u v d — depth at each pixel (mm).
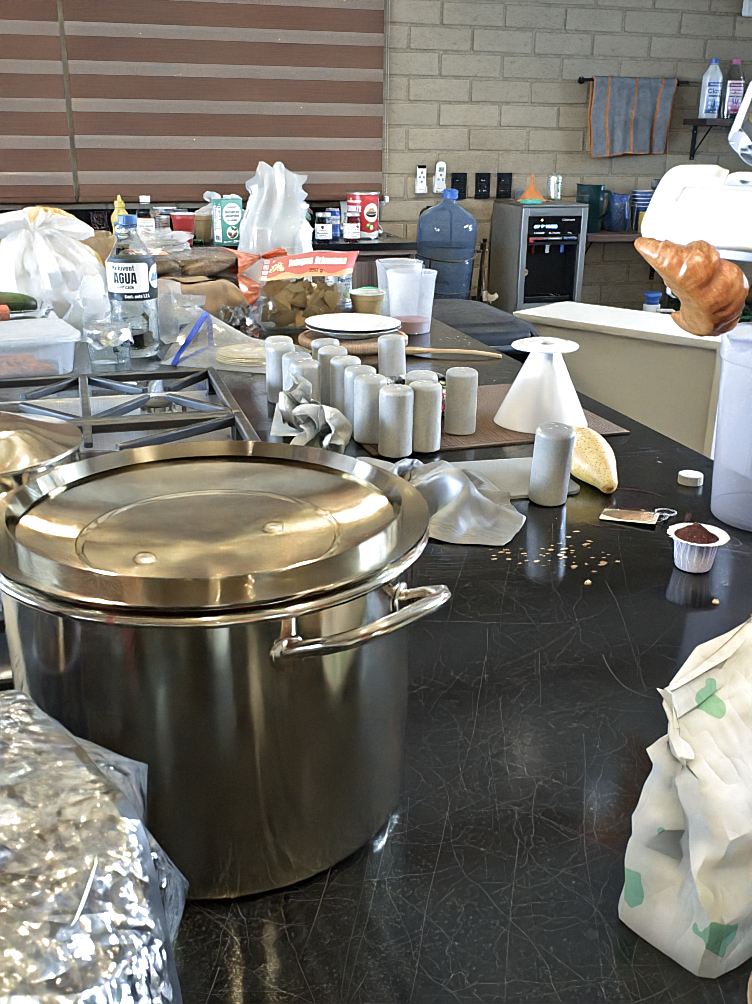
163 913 335
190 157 4250
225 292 2200
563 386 1469
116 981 299
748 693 542
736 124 903
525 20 4501
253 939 545
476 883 588
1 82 3957
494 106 4595
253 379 1780
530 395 1465
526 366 1475
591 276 5025
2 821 336
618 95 4671
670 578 997
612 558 1042
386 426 1332
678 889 541
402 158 4557
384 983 518
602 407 1623
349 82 4329
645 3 4629
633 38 4669
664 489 1248
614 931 553
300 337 2059
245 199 4365
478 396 1670
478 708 767
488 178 4692
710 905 510
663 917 542
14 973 284
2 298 2042
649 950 541
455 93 4524
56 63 3989
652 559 1041
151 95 4126
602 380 3293
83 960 297
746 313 5066
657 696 786
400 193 4609
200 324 1931
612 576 1000
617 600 948
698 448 3131
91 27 3980
